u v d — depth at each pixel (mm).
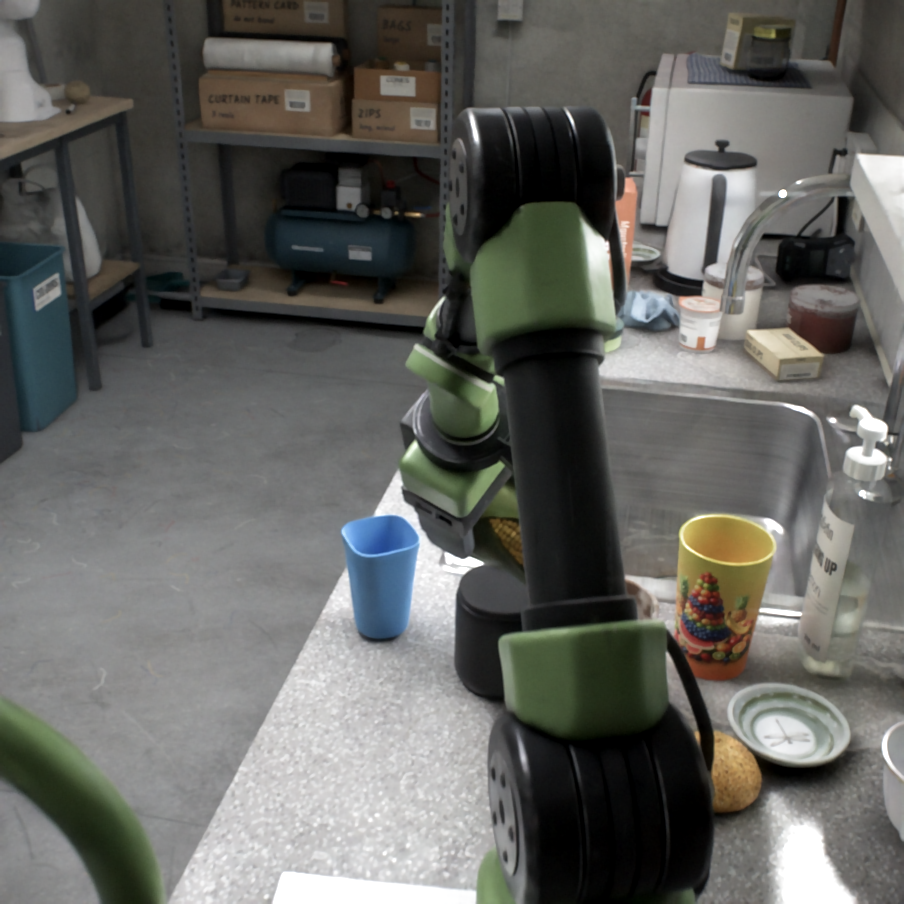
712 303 1645
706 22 3835
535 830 407
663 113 2107
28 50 3873
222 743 2208
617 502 1594
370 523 1020
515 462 457
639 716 424
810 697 928
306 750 892
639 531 1527
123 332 4145
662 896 442
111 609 2600
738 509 1564
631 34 3901
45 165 3621
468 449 715
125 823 441
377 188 4338
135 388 3702
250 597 2653
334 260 4124
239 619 2574
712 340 1644
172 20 3766
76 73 4192
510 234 452
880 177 565
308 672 978
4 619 2558
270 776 865
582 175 454
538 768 415
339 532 2920
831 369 1606
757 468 1535
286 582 2711
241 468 3222
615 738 427
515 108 467
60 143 3303
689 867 422
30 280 3227
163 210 4563
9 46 3201
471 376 653
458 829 821
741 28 2192
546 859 407
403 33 3909
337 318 4146
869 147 1898
